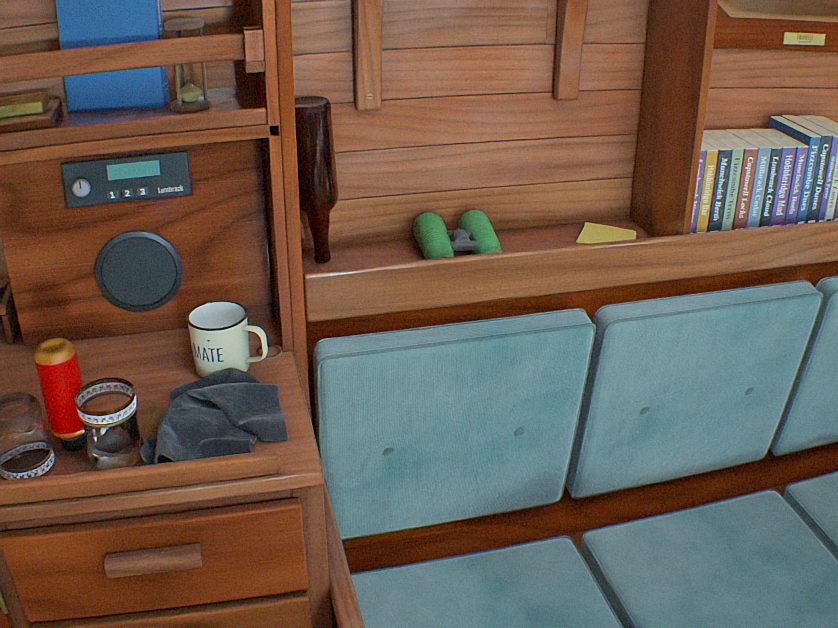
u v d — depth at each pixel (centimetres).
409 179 148.6
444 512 153.9
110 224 125.5
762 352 151.4
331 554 122.4
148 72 120.2
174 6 126.2
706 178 144.6
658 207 150.6
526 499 157.7
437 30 137.9
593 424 151.0
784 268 154.6
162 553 103.0
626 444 155.8
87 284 128.7
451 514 154.8
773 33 150.0
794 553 149.9
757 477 179.3
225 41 108.4
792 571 146.0
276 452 103.1
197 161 124.6
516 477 153.3
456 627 137.9
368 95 137.5
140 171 122.2
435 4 135.8
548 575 148.1
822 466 184.0
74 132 107.7
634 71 149.2
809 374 159.4
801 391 161.9
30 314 128.5
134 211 125.5
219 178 126.5
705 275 146.8
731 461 167.7
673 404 152.7
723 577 146.0
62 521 102.2
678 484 173.4
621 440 154.8
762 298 146.1
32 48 123.4
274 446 109.1
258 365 126.5
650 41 145.3
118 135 109.4
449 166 149.2
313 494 109.1
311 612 116.6
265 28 107.9
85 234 125.2
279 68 113.9
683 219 142.6
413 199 150.4
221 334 118.7
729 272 147.8
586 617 139.1
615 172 157.5
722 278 151.8
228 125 112.6
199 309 124.5
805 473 183.4
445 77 141.8
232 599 111.7
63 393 101.8
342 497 145.7
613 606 145.8
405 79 140.4
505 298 138.9
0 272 137.9
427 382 135.5
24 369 124.5
